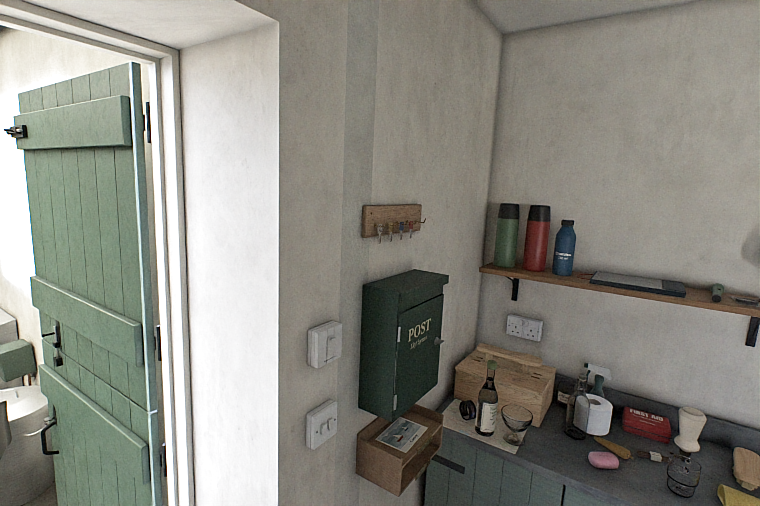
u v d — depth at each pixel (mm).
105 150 1086
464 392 1620
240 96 823
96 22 782
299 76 796
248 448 944
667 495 1159
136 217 1029
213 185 909
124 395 1199
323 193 898
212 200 917
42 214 1417
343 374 1051
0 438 1687
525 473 1301
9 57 2147
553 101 1622
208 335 988
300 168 830
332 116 890
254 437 925
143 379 1108
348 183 967
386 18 1009
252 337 888
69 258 1318
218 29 790
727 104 1327
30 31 762
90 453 1407
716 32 1323
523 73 1675
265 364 873
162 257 1014
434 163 1329
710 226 1386
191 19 746
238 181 857
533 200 1708
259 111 795
